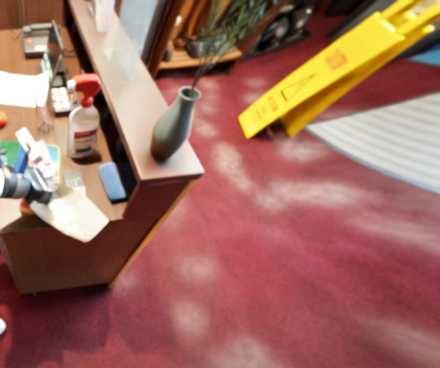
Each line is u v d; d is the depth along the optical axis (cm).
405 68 251.6
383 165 208.0
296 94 205.5
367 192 197.9
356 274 169.6
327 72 197.9
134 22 227.7
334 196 197.0
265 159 216.6
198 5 268.5
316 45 281.2
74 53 130.1
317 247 177.4
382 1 266.9
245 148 223.1
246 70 276.9
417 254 176.8
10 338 149.5
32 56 126.1
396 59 256.9
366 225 185.5
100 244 100.5
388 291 165.9
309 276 167.7
